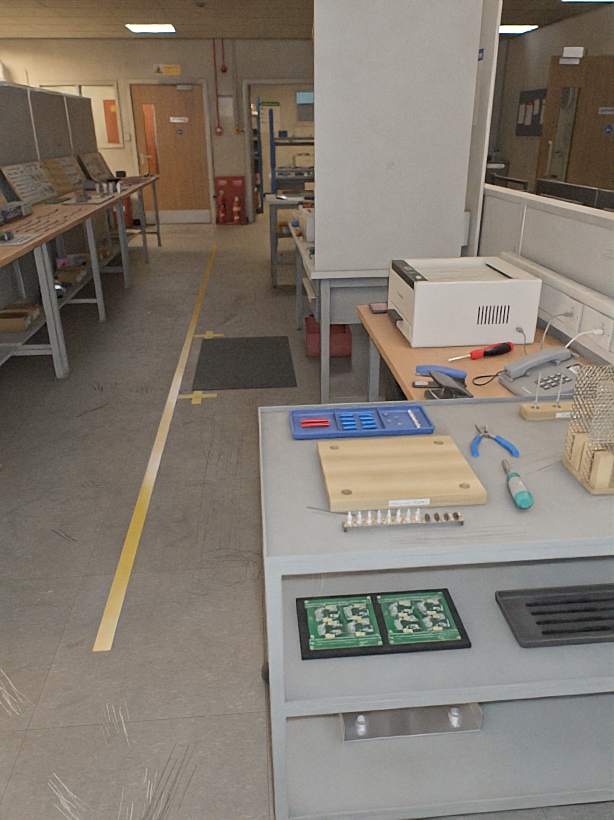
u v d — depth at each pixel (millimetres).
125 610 2002
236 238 8793
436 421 1393
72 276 5272
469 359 1941
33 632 1918
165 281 6339
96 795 1446
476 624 1240
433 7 2481
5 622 1958
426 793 1237
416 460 1185
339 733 1361
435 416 1417
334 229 2795
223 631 1915
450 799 1225
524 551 972
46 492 2660
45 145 5781
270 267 6935
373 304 2500
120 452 2984
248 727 1607
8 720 1632
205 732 1595
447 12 2493
